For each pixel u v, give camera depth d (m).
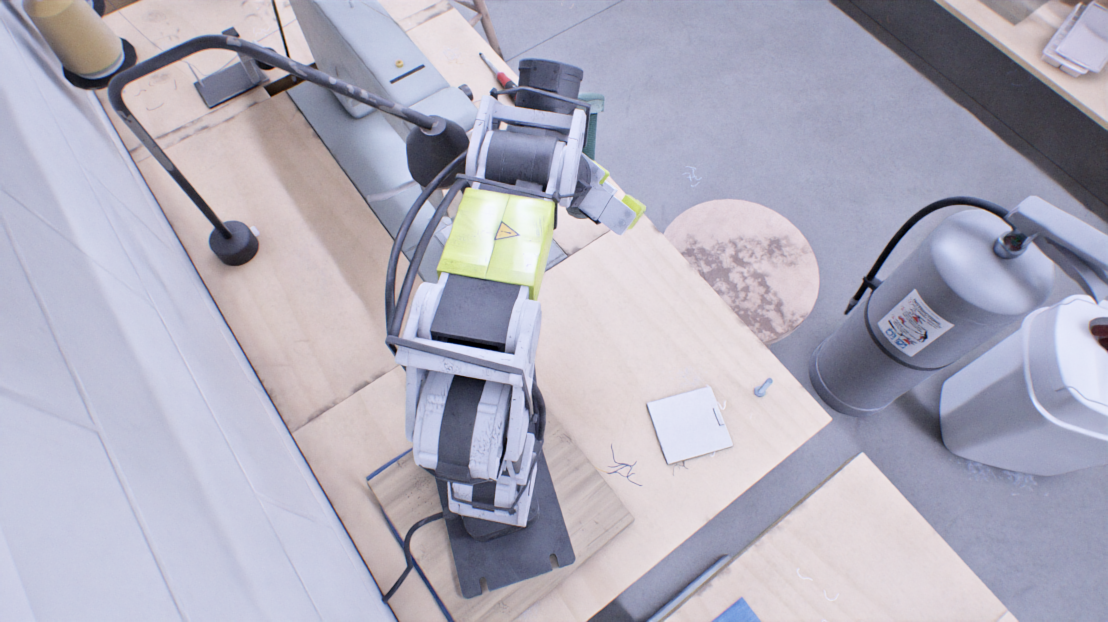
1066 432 1.281
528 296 0.448
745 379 0.849
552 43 2.113
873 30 2.159
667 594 1.443
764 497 1.532
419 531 0.752
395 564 0.750
